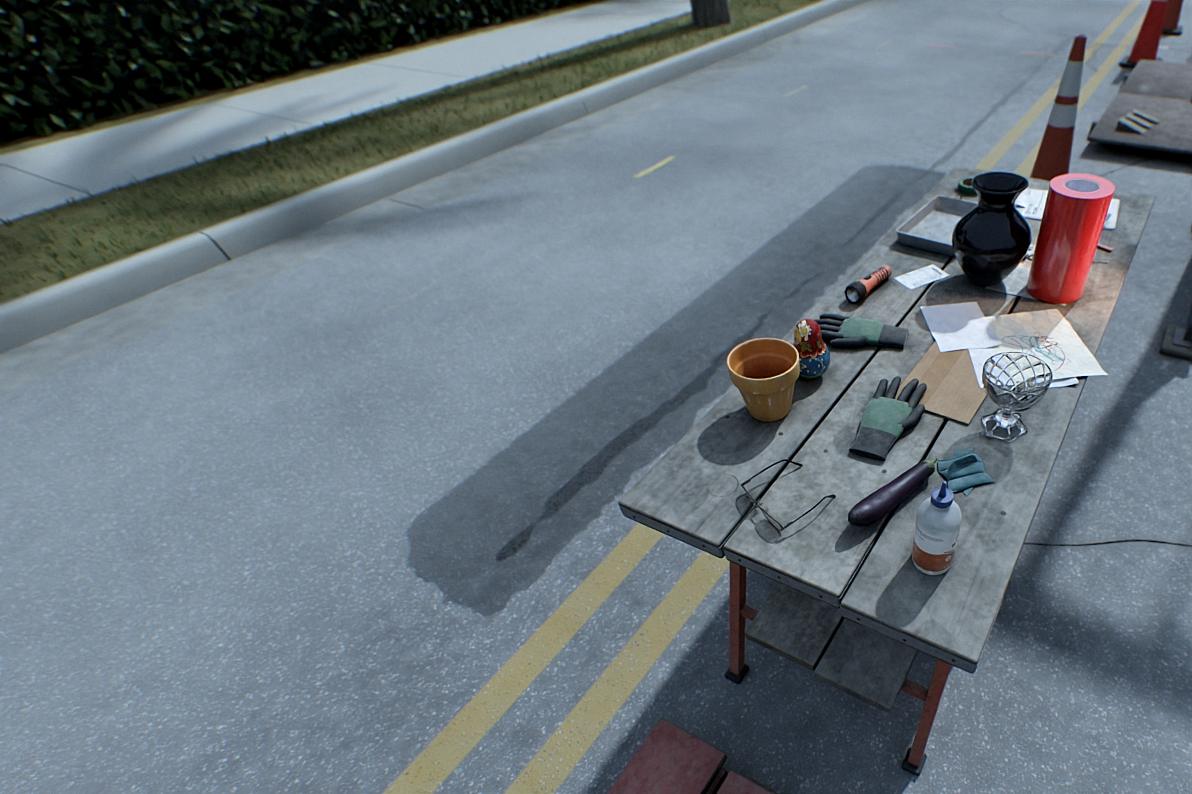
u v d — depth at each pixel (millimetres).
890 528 1023
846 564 974
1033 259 1482
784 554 990
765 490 1100
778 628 1444
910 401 1209
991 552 984
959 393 1258
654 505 1068
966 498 1066
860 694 1330
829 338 1388
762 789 1330
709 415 1233
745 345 1186
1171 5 6704
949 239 1741
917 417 1185
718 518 1045
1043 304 1499
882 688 1337
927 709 1372
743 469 1125
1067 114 3181
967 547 992
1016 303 1547
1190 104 4741
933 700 1348
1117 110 4676
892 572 961
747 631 1440
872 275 1541
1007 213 1415
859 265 1654
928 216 1847
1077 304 1496
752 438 1183
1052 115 3224
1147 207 1873
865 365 1354
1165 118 4523
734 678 1660
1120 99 4866
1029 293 1529
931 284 1602
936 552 904
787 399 1182
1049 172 3376
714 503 1069
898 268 1638
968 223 1449
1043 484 1085
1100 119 4538
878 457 1127
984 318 1458
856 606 920
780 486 1095
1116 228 1778
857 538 1010
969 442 1164
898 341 1373
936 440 1172
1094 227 1356
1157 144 4152
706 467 1131
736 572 1451
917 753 1465
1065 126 3218
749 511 1068
